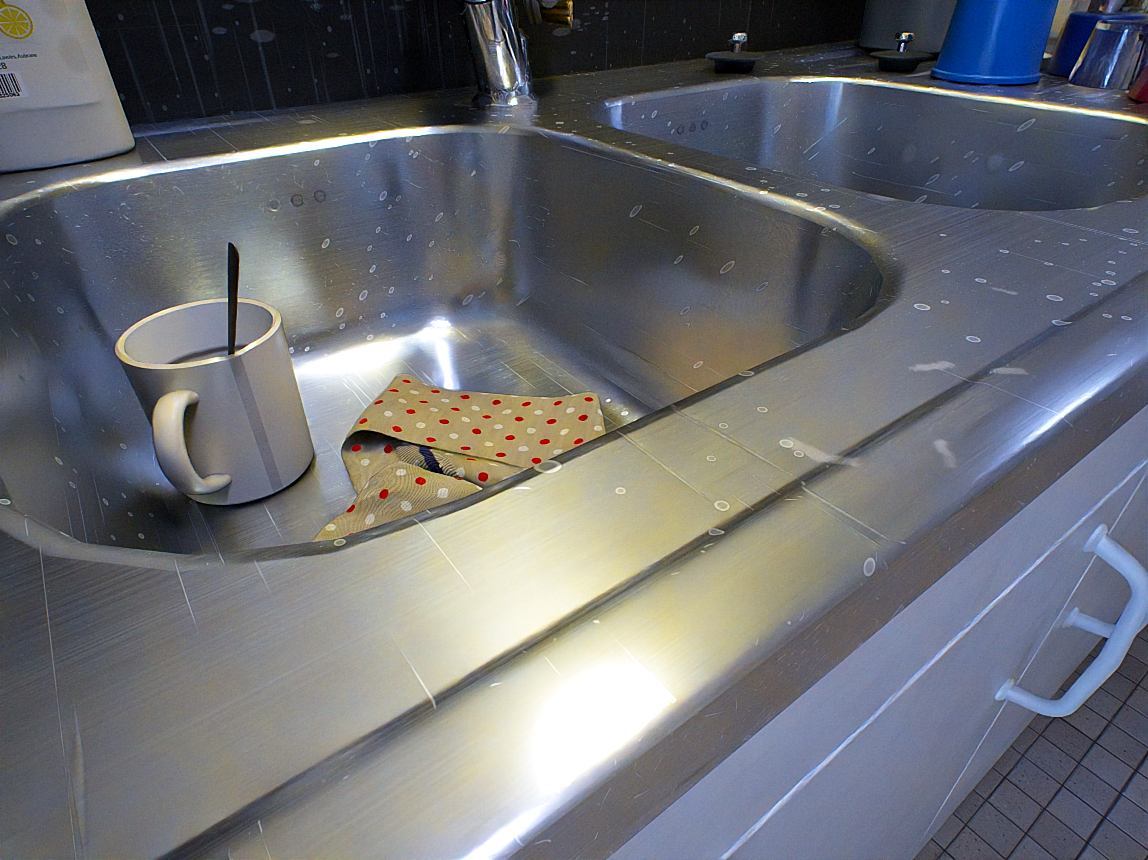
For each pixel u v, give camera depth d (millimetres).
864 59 818
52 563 141
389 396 449
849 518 146
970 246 287
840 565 134
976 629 326
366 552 143
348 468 411
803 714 209
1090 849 869
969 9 645
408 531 148
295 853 92
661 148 435
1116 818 900
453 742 105
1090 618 557
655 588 130
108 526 274
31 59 378
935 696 344
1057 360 201
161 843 96
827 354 211
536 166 497
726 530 146
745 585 130
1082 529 384
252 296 474
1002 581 308
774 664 124
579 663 116
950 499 151
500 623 127
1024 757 970
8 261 334
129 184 405
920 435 170
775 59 789
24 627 127
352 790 99
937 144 628
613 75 688
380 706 113
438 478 377
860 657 219
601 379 491
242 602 132
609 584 135
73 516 229
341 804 97
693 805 184
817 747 240
